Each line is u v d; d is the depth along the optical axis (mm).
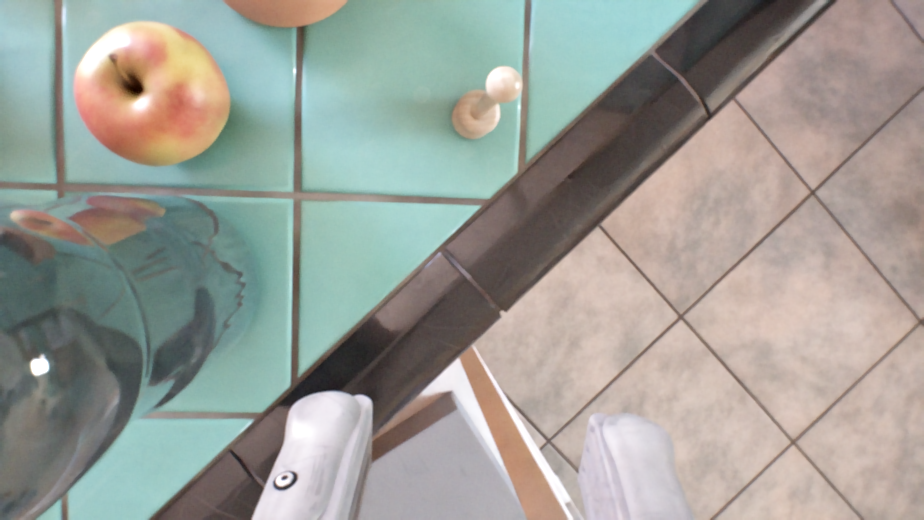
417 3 337
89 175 331
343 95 338
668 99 346
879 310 1354
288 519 93
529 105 347
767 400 1349
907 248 1348
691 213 1304
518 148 349
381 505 1041
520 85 238
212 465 350
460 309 346
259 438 347
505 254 346
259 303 343
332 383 346
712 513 1360
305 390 348
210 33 330
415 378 348
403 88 340
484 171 347
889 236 1342
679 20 351
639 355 1321
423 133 343
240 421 348
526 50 345
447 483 1047
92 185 333
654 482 103
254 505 346
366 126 340
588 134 348
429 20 339
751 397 1348
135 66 279
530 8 344
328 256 344
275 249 342
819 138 1313
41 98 326
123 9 326
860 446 1375
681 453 1344
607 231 1293
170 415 346
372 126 341
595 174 346
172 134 284
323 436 107
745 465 1357
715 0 349
